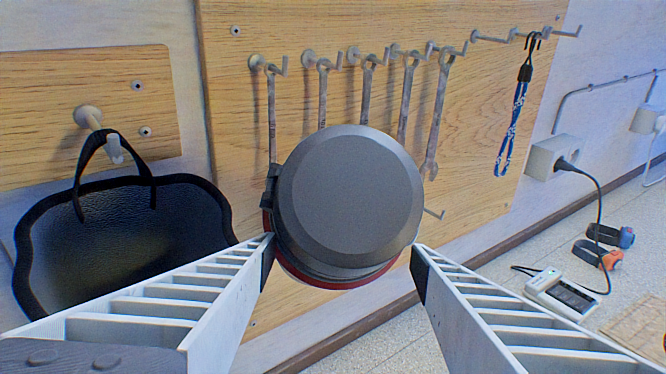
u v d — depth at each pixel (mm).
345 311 686
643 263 951
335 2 424
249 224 471
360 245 162
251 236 480
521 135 780
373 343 708
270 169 187
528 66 626
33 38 302
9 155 308
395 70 514
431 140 564
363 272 174
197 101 394
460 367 114
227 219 317
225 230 311
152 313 102
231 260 145
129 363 74
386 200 167
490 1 572
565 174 1035
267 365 618
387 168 170
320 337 672
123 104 341
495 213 846
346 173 168
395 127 556
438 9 517
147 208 336
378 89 509
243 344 568
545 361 91
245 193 451
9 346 77
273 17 390
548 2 659
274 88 387
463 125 651
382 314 732
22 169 317
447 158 661
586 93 920
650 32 1002
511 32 534
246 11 373
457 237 787
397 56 502
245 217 463
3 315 365
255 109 417
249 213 465
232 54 380
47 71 302
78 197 298
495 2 579
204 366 92
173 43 361
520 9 621
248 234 476
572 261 945
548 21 681
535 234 1030
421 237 708
